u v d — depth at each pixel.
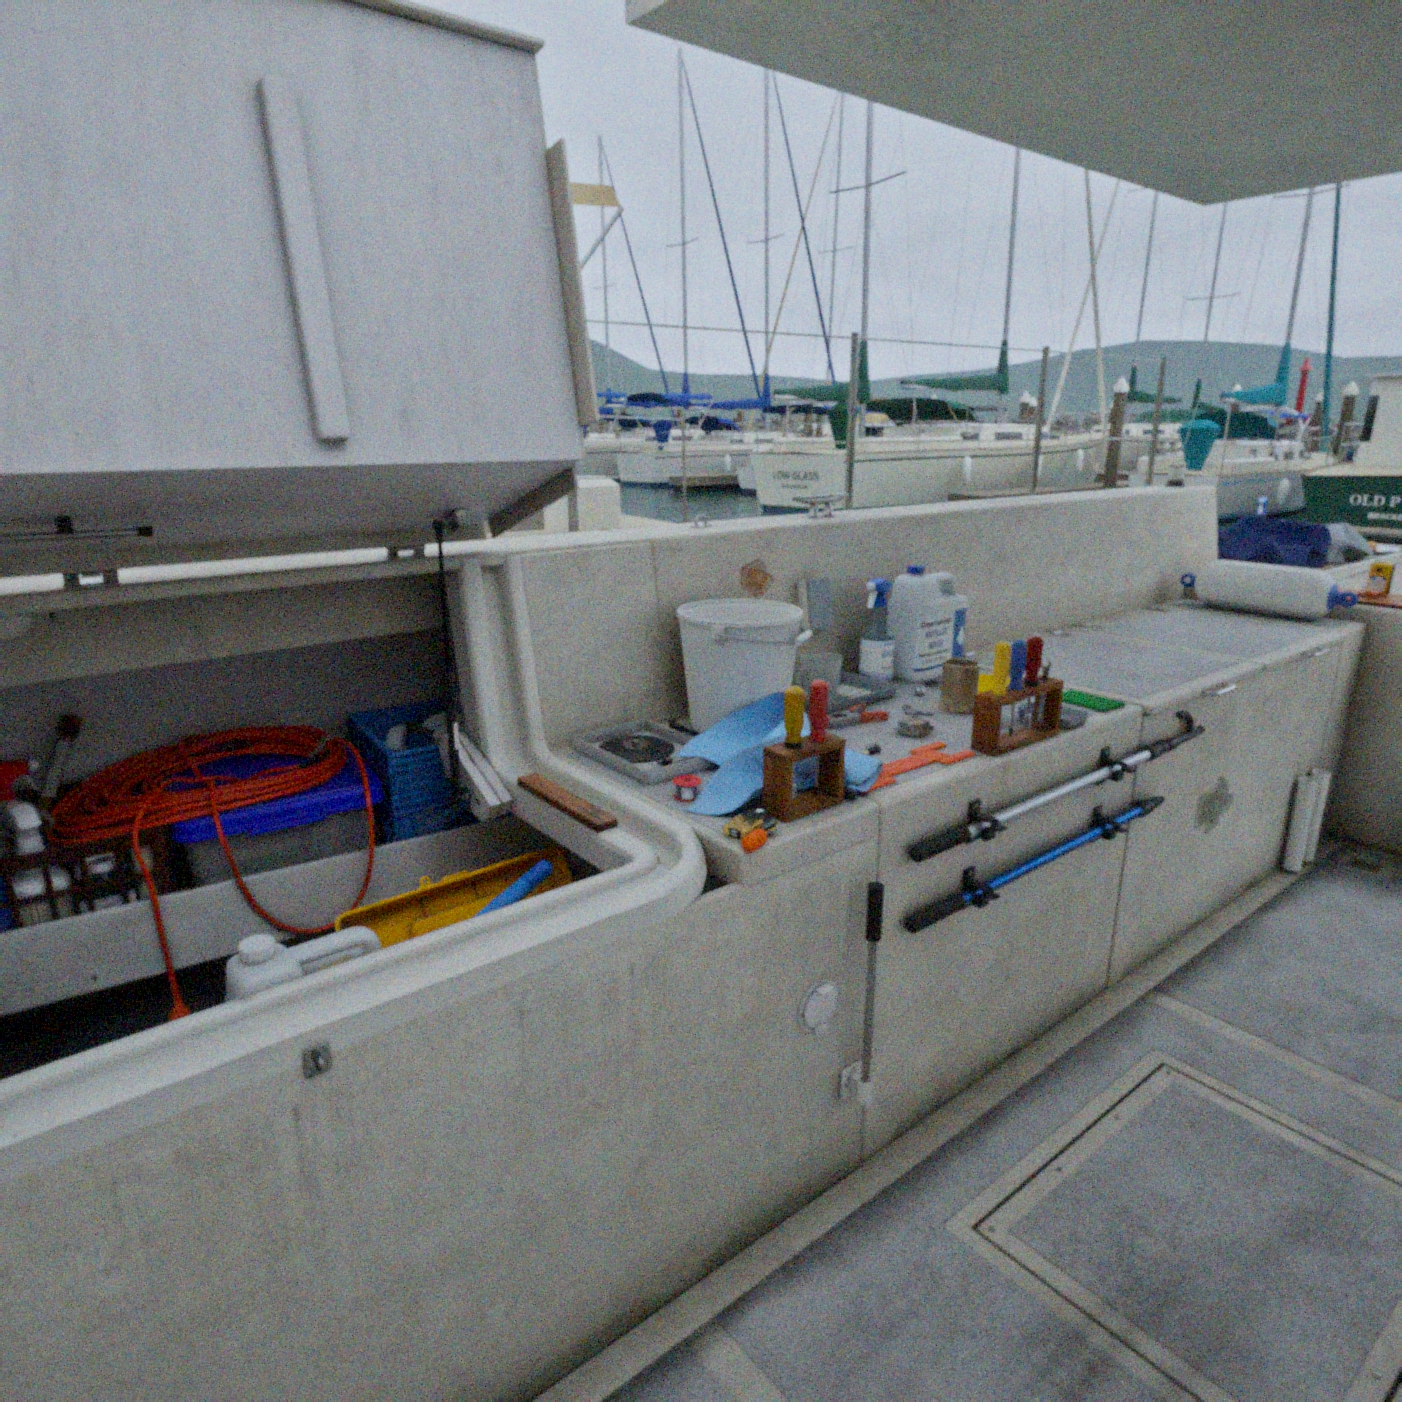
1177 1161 1.805
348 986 1.106
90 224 1.033
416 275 1.260
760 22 1.889
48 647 1.492
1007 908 1.940
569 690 1.863
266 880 1.704
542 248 1.374
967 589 2.662
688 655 1.905
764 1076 1.546
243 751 1.929
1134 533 3.232
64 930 1.545
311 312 1.159
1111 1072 2.053
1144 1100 1.971
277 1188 1.037
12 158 0.988
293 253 1.144
